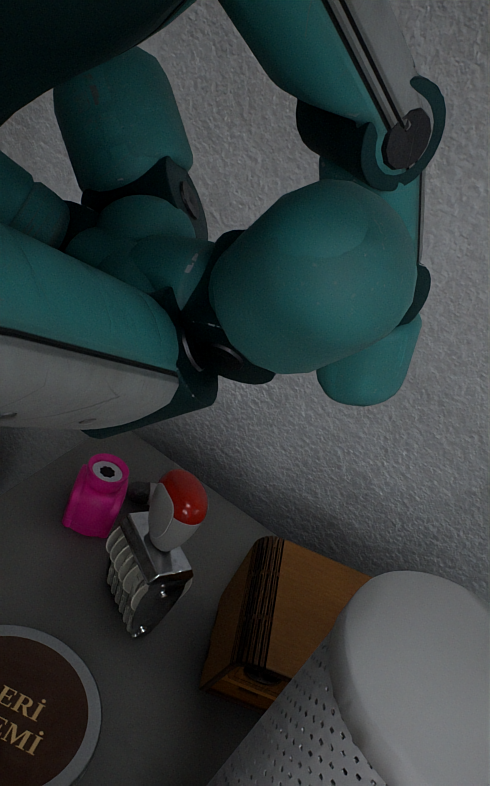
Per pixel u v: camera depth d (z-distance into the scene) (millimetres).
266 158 439
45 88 52
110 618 401
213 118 443
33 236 107
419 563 505
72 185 505
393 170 115
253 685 378
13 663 315
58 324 66
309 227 77
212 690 376
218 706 387
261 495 541
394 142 111
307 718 184
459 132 388
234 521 508
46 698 310
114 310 77
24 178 108
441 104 113
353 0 92
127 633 398
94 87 115
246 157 444
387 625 186
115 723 355
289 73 99
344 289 78
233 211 461
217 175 456
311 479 516
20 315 60
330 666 179
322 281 77
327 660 184
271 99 424
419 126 112
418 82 107
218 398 523
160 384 88
